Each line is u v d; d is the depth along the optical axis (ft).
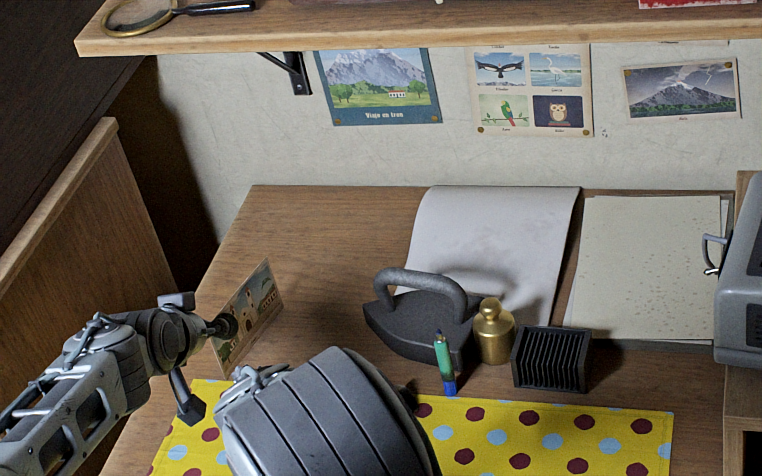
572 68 5.178
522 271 5.145
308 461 2.016
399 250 5.497
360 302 5.273
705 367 4.602
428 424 4.647
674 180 5.439
